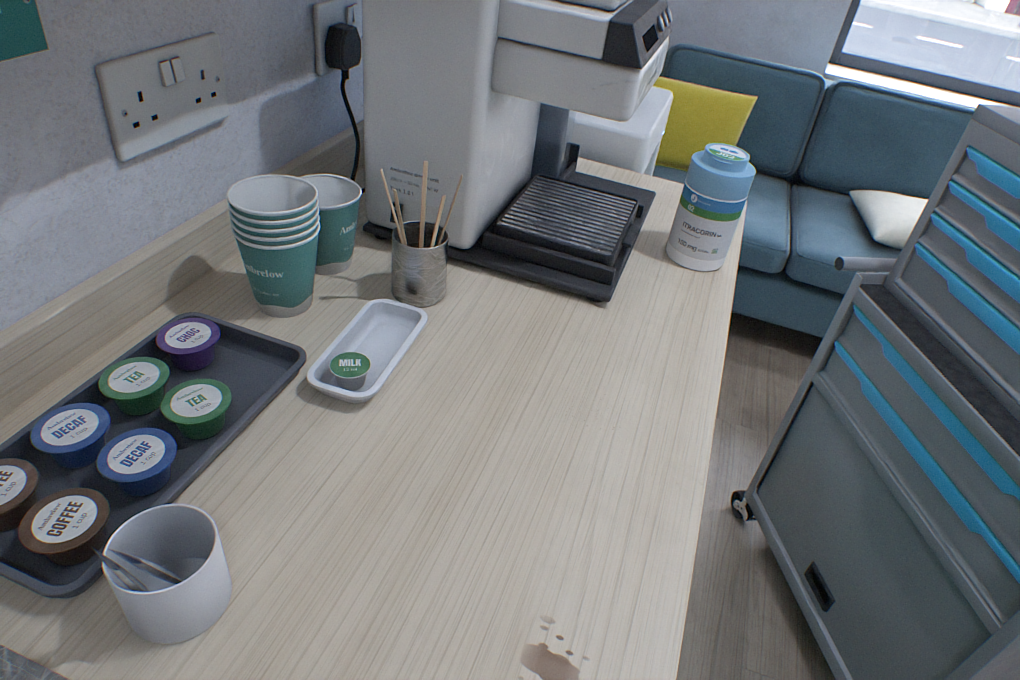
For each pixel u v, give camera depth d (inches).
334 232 28.02
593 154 45.12
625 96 25.57
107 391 20.60
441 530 19.75
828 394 53.07
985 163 41.50
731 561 63.12
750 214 85.37
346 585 17.93
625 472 22.56
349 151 36.70
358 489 20.52
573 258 30.56
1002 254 40.53
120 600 15.02
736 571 62.28
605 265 30.44
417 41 26.11
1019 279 39.25
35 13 18.61
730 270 34.72
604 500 21.47
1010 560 37.01
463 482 21.30
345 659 16.35
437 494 20.78
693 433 24.53
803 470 56.88
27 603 16.27
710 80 93.54
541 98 26.68
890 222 81.87
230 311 26.59
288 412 22.68
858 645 49.67
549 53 25.65
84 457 19.31
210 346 22.98
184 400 20.76
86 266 23.15
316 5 30.84
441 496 20.74
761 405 82.17
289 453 21.27
